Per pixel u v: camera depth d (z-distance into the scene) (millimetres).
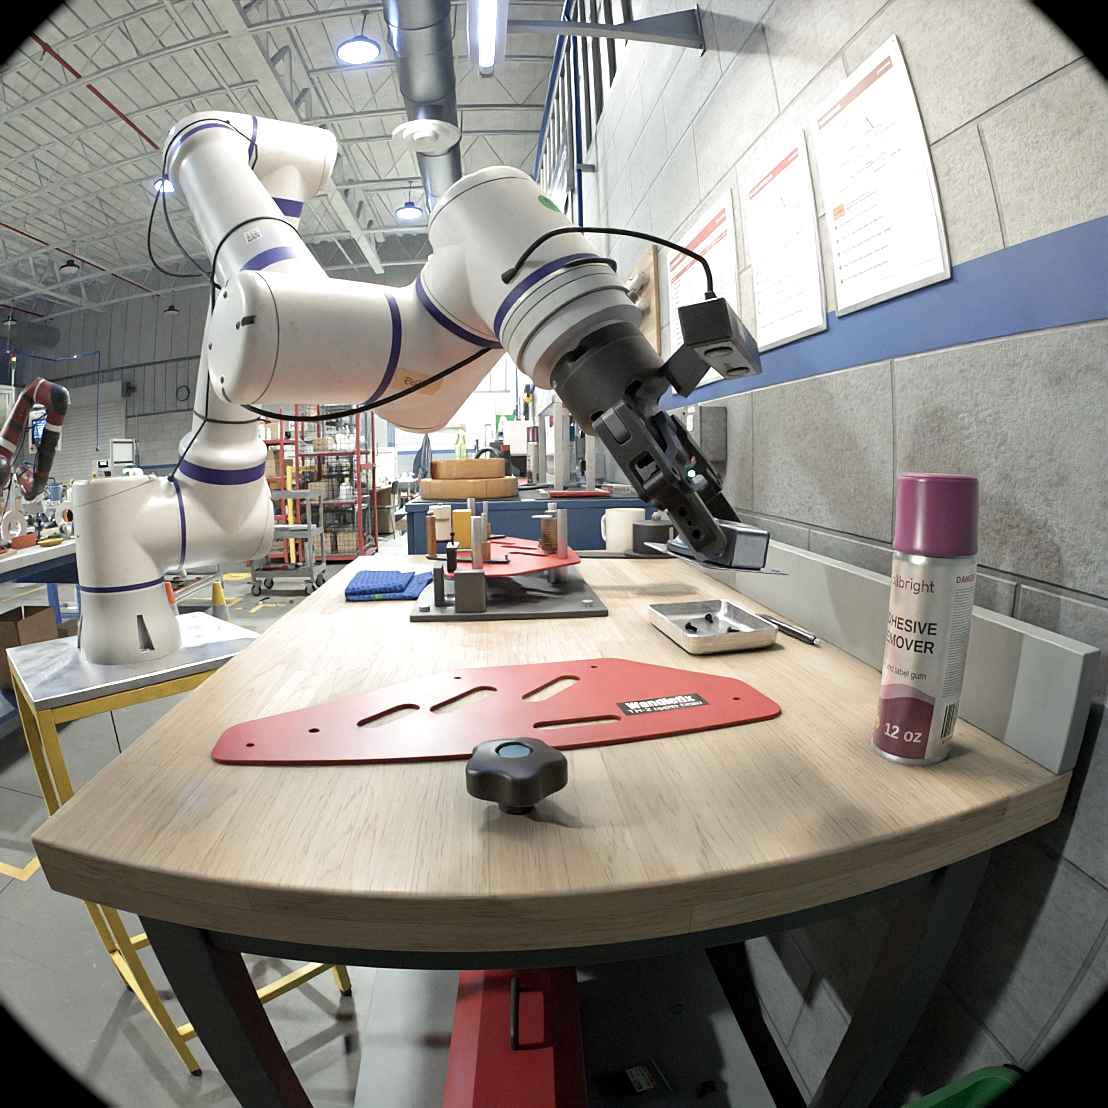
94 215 8145
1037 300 371
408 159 8555
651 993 902
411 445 12753
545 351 424
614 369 412
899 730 388
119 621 832
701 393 1263
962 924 369
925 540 370
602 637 758
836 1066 429
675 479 368
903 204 524
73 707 687
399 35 3673
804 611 755
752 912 301
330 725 484
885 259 579
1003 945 364
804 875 301
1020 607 423
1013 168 356
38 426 5798
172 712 490
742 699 531
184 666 845
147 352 11936
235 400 415
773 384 920
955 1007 397
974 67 353
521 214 429
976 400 472
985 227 414
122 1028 794
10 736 2026
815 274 742
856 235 628
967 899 365
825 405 765
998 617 417
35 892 1133
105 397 11719
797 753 426
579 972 972
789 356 856
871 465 666
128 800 333
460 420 12782
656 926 296
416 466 12689
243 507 977
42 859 262
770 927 356
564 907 289
